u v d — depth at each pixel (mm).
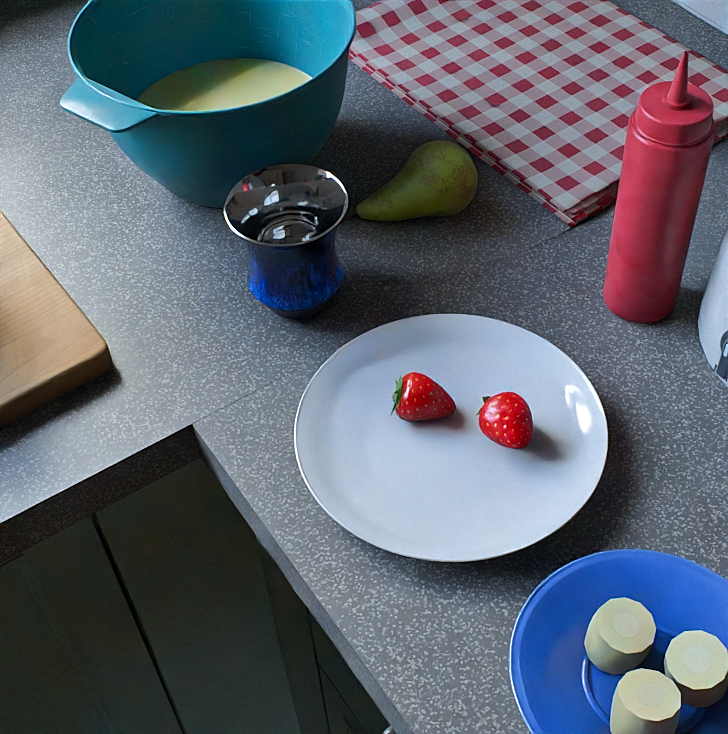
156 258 860
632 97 952
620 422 738
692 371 764
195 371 783
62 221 893
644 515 691
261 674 1132
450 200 839
